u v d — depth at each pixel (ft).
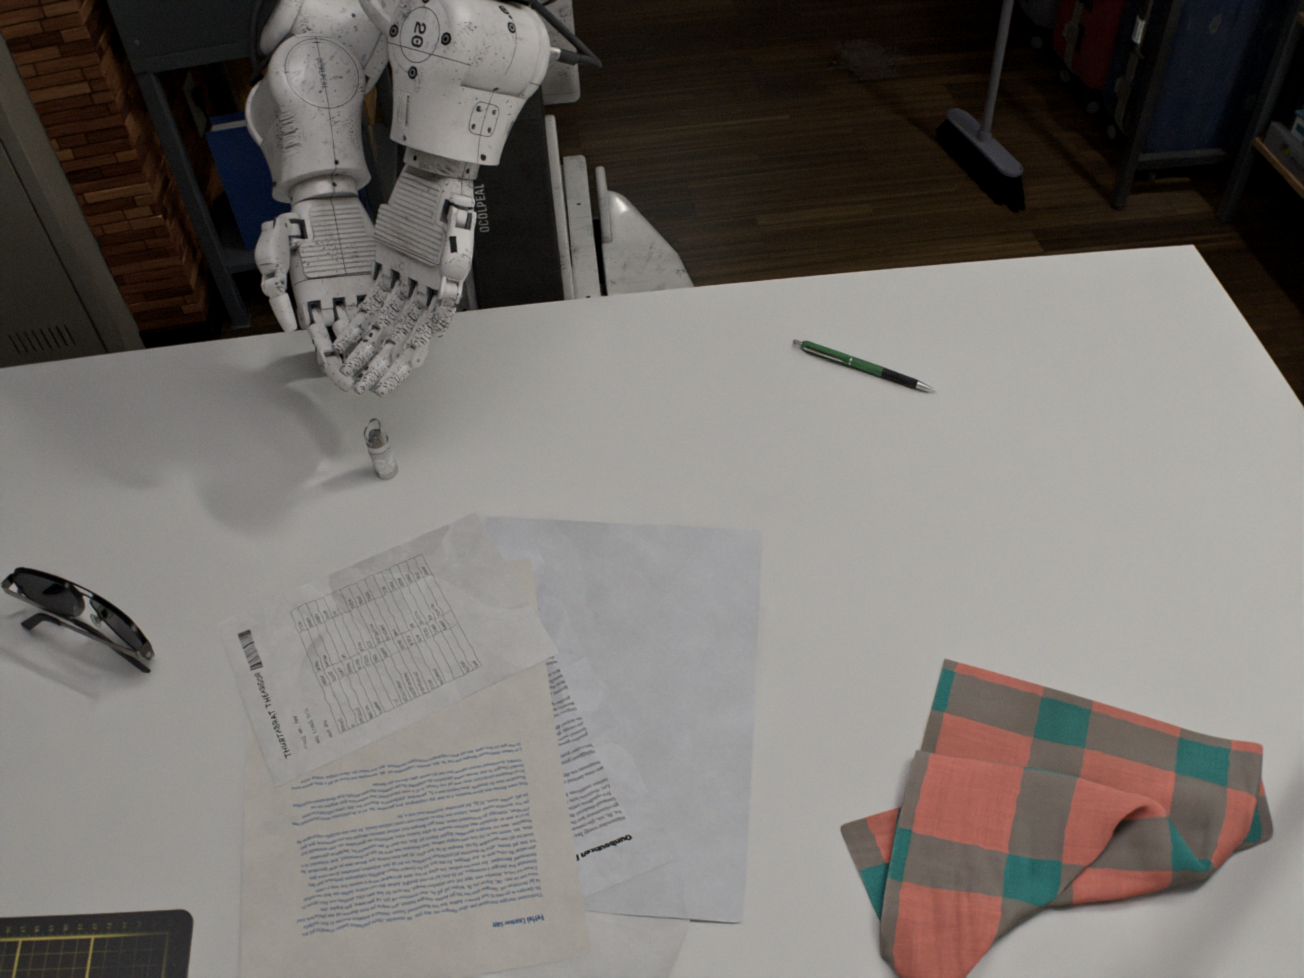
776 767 2.287
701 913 2.080
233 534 2.771
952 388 2.994
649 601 2.577
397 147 7.599
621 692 2.419
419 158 2.485
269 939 2.076
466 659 2.486
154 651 2.542
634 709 2.390
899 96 8.565
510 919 2.089
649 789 2.264
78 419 3.082
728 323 3.209
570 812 2.235
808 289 3.295
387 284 2.684
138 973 2.025
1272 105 6.640
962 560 2.613
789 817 2.211
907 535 2.671
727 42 9.257
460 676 2.457
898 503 2.738
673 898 2.105
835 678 2.421
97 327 6.313
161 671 2.504
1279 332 6.596
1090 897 2.024
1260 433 2.833
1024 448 2.838
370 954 2.050
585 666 2.465
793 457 2.855
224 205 7.487
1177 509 2.679
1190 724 2.288
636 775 2.284
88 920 2.097
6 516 2.847
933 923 2.011
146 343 6.822
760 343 3.146
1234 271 7.003
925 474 2.796
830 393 3.002
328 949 2.060
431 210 2.524
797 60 9.002
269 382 3.140
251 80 2.860
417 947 2.057
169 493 2.874
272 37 2.750
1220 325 3.121
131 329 6.649
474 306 4.490
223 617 2.601
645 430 2.943
